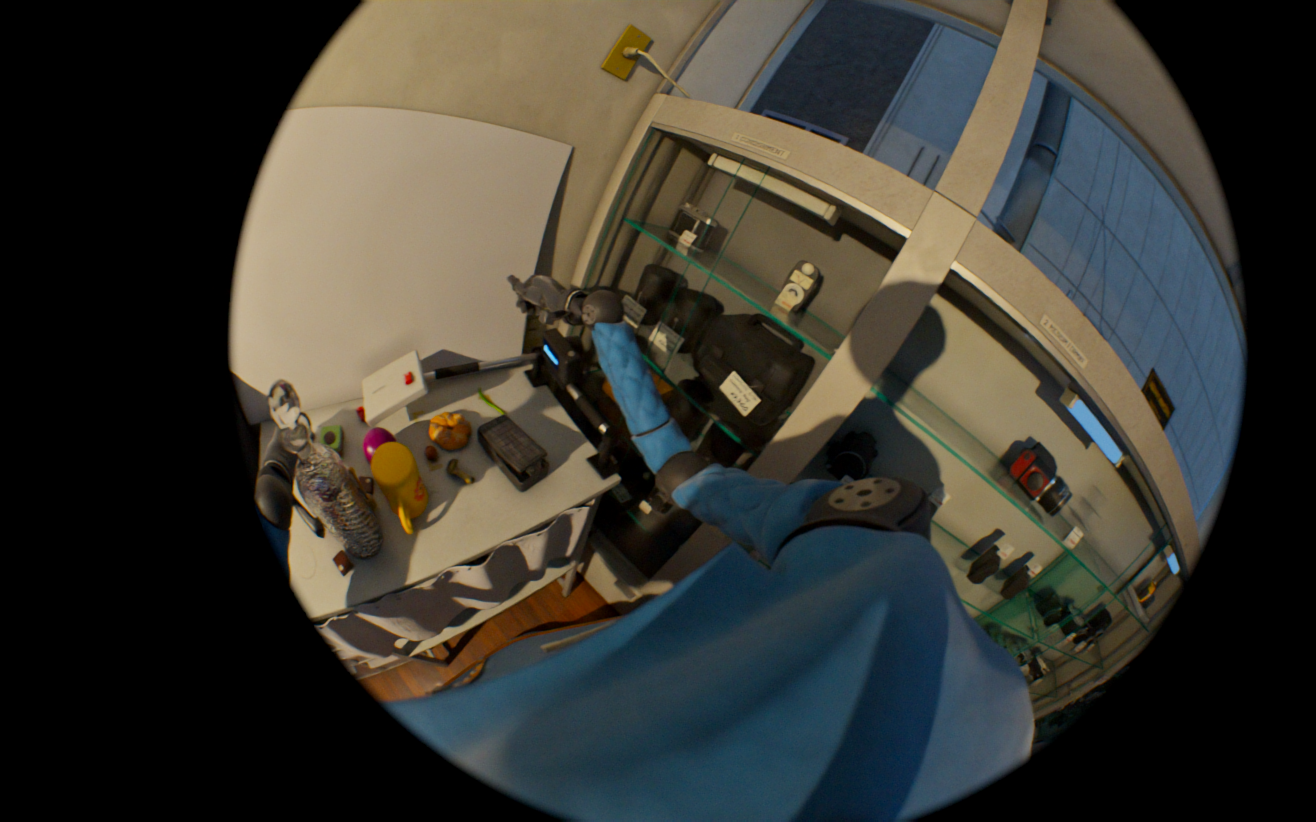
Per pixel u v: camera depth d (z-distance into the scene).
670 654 0.084
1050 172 1.345
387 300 0.317
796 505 0.253
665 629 0.101
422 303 0.392
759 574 0.152
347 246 0.201
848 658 0.057
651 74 0.517
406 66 0.130
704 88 0.639
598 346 0.457
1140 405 0.201
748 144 0.484
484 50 0.226
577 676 0.060
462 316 0.490
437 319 0.437
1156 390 0.193
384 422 0.319
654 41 0.451
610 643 0.083
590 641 0.080
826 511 0.219
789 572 0.154
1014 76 0.237
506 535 0.354
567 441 0.598
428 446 0.350
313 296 0.156
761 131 0.470
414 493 0.255
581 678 0.060
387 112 0.155
